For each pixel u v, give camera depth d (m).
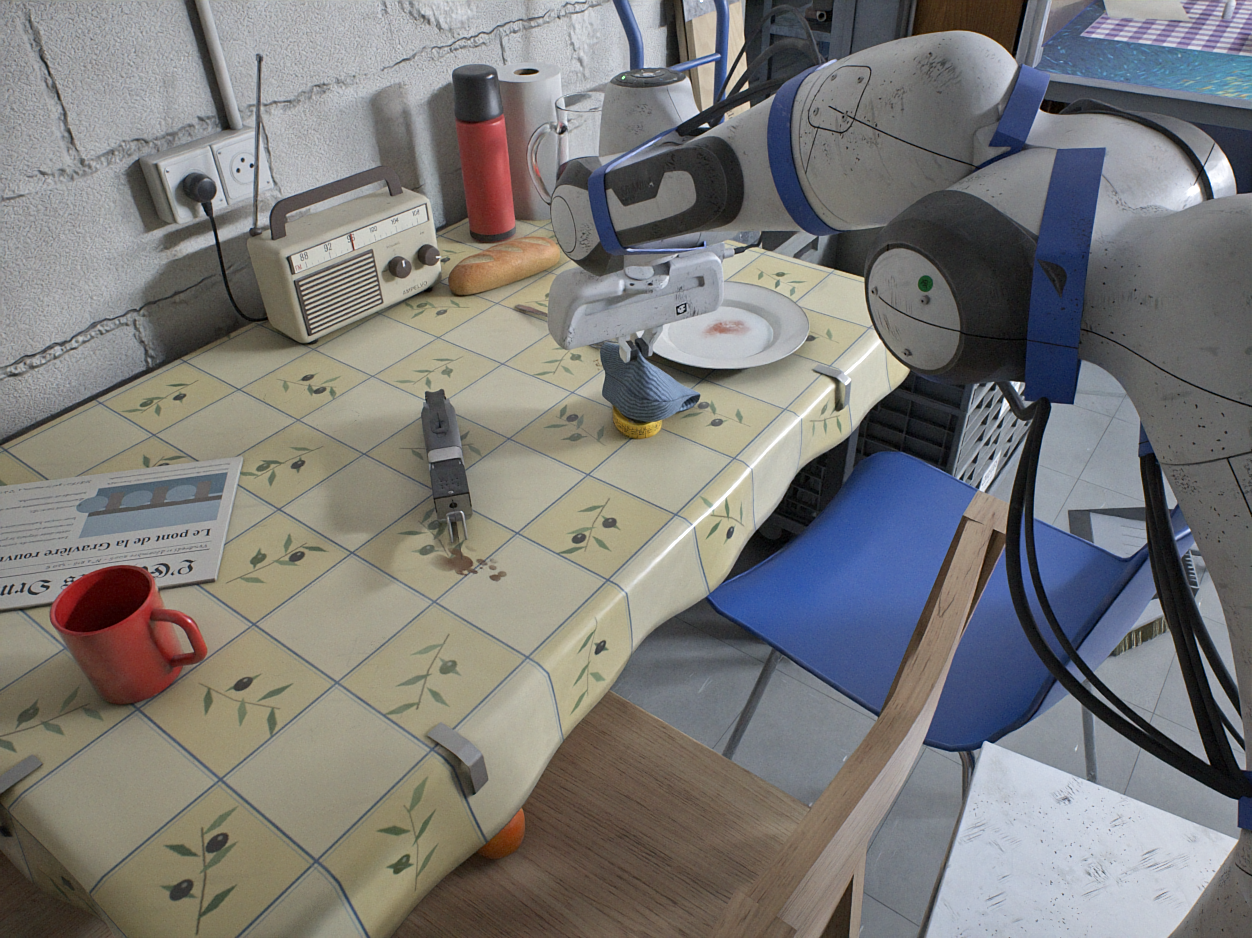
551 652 0.864
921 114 0.519
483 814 0.813
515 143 1.543
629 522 1.002
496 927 0.951
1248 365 0.408
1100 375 2.548
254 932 0.667
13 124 1.061
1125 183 0.482
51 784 0.764
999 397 1.712
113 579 0.831
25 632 0.895
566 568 0.949
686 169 0.663
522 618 0.897
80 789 0.760
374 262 1.312
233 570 0.956
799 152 0.601
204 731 0.802
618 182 0.734
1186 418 0.433
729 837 1.023
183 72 1.194
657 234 0.718
